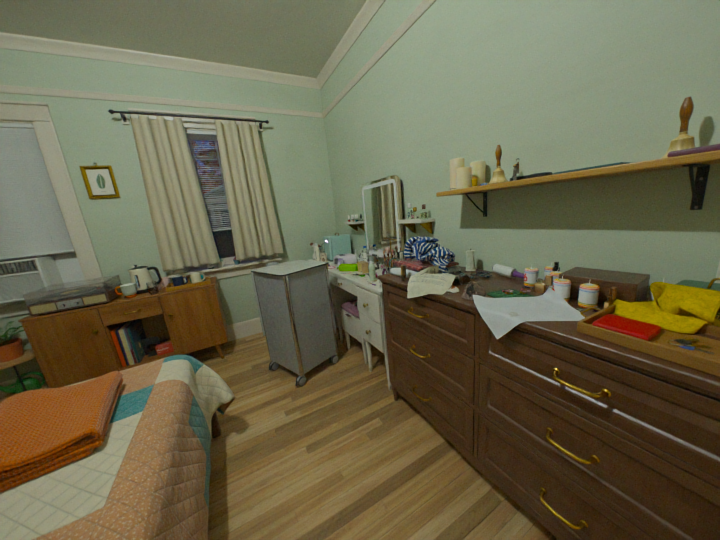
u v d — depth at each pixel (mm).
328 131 2880
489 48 1188
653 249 850
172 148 2241
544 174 984
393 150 1949
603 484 683
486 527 978
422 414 1559
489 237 1384
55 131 1928
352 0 1777
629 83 823
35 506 622
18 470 677
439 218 1674
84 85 1978
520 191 1196
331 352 2135
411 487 1151
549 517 843
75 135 1998
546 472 832
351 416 1596
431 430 1440
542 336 749
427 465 1244
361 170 2417
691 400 510
